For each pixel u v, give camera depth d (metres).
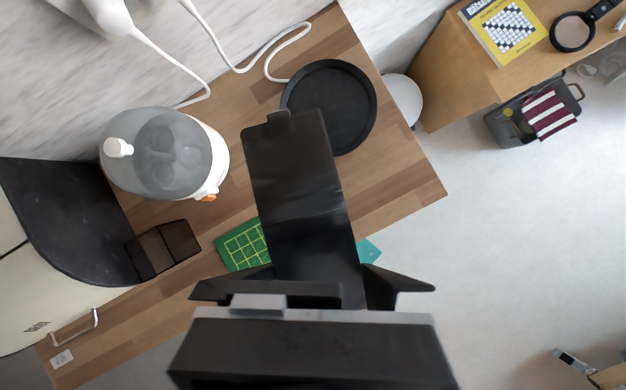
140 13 0.259
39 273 0.333
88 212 0.402
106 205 0.438
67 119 0.350
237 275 0.122
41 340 0.499
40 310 0.369
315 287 0.094
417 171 0.402
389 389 0.071
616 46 1.104
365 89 0.393
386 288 0.108
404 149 0.403
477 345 1.220
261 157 0.180
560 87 1.038
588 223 1.143
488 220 1.193
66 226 0.361
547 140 1.150
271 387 0.074
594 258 1.145
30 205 0.333
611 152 1.121
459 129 1.193
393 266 1.253
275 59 0.423
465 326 1.223
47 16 0.226
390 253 1.253
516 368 1.202
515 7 0.614
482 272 1.205
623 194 1.122
